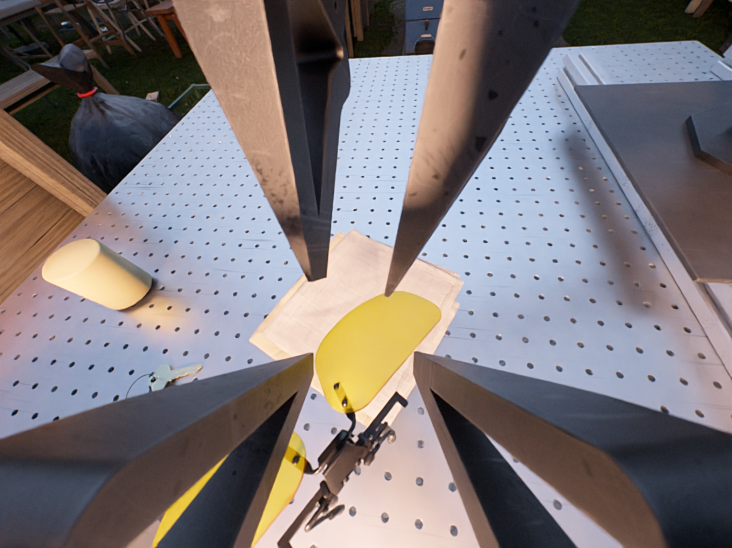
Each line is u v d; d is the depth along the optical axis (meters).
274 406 0.064
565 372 0.235
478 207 0.354
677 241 0.246
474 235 0.328
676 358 0.233
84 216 0.501
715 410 0.210
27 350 0.292
